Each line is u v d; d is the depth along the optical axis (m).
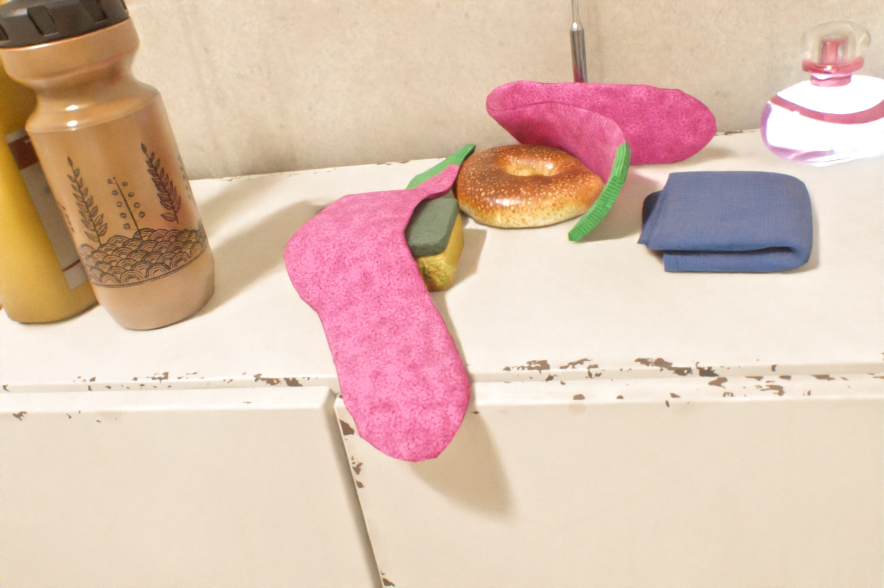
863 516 0.373
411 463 0.408
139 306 0.471
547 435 0.382
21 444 0.454
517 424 0.382
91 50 0.410
